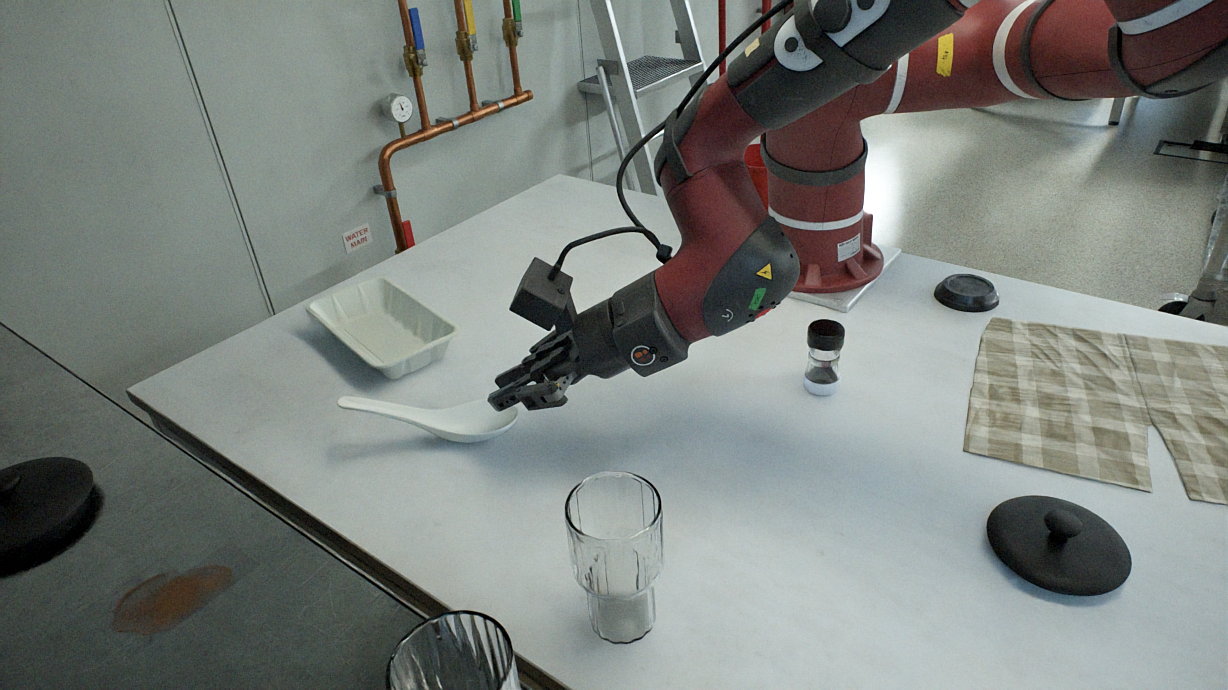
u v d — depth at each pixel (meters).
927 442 0.859
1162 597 0.676
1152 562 0.708
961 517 0.765
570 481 0.837
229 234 1.621
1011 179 3.446
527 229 1.386
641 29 2.539
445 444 0.900
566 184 1.557
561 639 0.673
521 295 0.765
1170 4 0.549
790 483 0.817
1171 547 0.721
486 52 2.042
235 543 0.629
